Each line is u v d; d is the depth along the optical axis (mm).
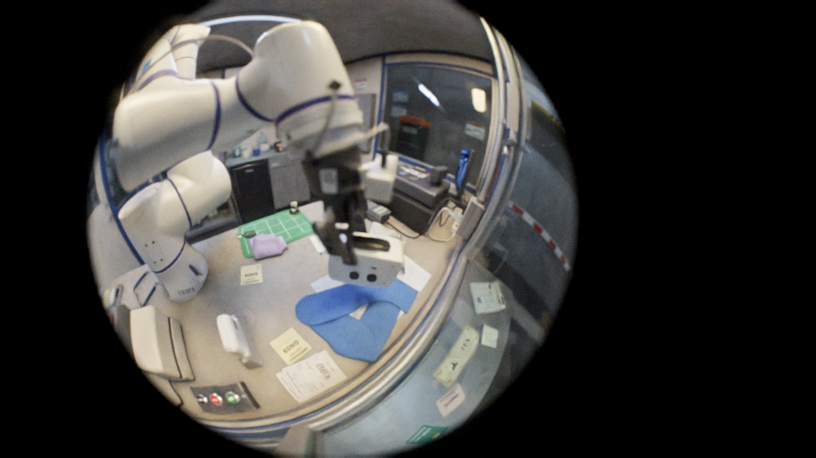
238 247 426
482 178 799
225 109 109
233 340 148
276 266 388
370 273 241
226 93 100
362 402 85
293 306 297
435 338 182
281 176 1905
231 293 292
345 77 113
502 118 143
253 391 109
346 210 192
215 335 188
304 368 179
